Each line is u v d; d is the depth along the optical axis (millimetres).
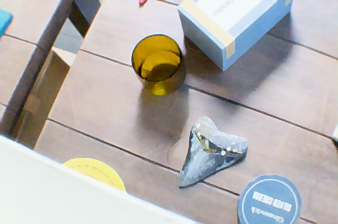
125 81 697
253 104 656
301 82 653
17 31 783
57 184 221
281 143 634
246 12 600
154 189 644
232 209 619
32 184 223
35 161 226
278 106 649
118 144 671
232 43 599
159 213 209
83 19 1003
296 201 571
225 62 645
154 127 670
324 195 602
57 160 680
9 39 781
